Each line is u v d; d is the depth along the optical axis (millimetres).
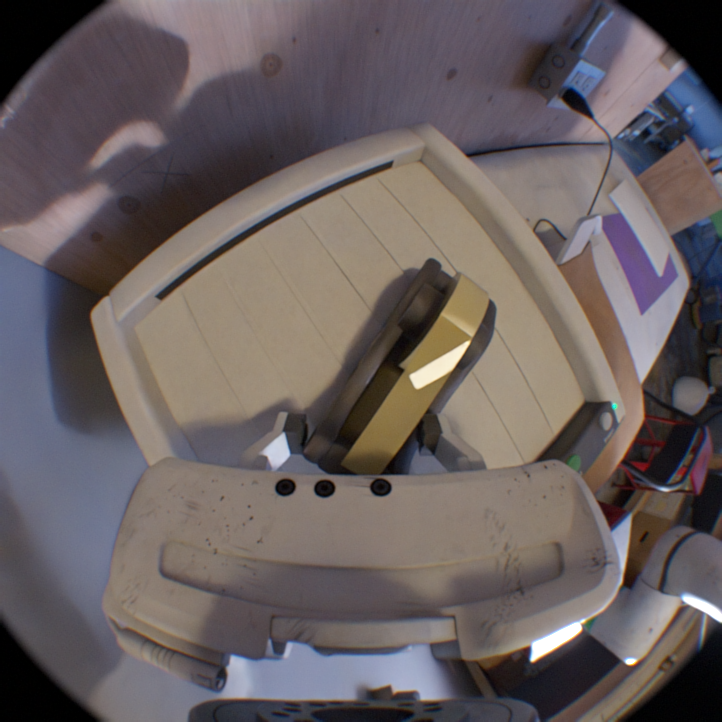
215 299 189
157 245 272
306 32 116
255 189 177
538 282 195
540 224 415
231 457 178
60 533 89
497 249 213
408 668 405
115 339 154
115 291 159
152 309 181
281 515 85
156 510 78
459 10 108
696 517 735
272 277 194
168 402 178
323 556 73
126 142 128
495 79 229
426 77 212
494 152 450
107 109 86
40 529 73
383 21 121
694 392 1076
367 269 200
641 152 1786
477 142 395
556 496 86
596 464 371
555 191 435
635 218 452
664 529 650
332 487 96
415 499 92
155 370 179
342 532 81
